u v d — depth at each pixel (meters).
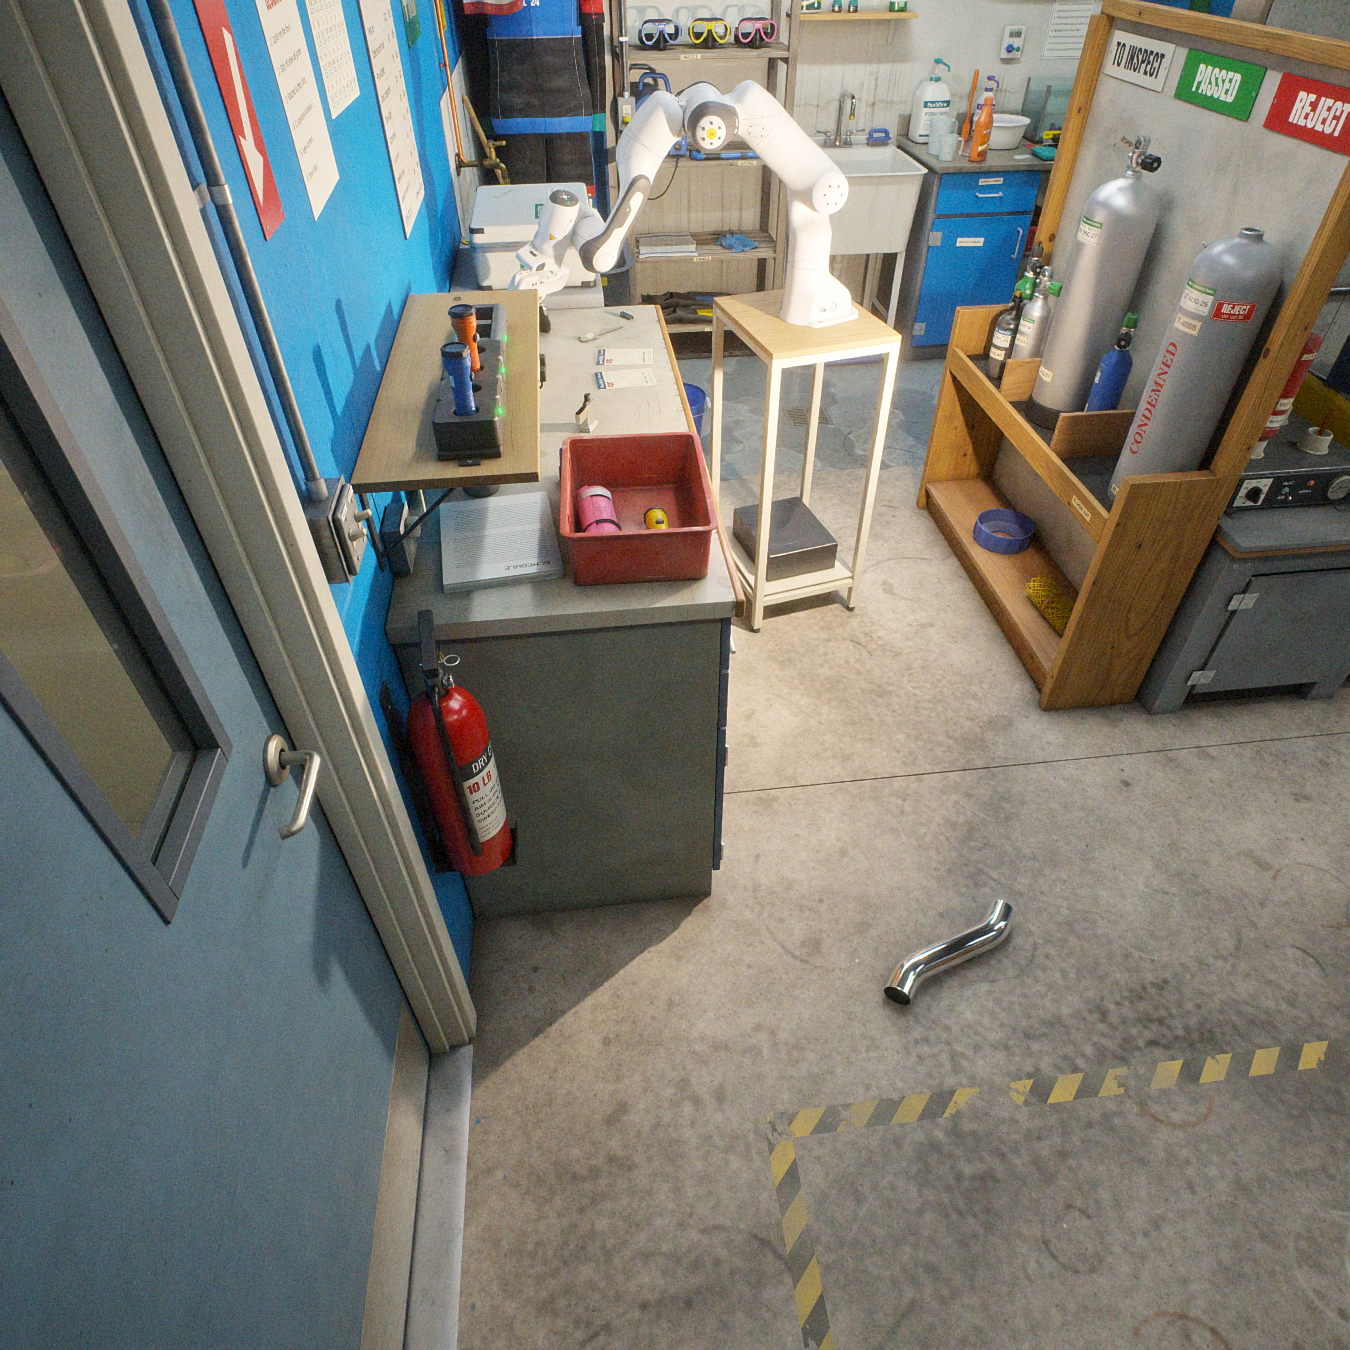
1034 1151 1.703
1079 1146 1.709
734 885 2.156
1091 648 2.447
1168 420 2.081
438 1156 1.695
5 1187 0.593
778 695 2.659
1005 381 2.705
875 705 2.625
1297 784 2.390
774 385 2.301
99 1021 0.713
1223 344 1.937
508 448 1.389
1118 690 2.582
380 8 1.852
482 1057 1.843
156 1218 0.771
